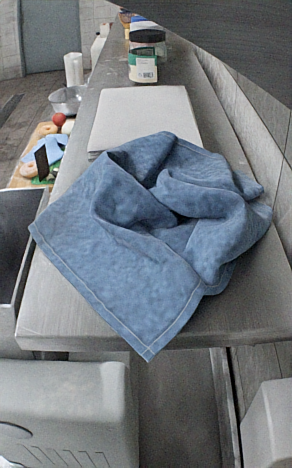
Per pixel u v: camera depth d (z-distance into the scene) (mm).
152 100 656
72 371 451
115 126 574
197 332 327
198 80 807
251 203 457
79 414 410
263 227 405
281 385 333
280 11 229
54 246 407
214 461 652
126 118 596
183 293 335
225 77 682
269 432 300
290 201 402
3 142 3517
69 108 1754
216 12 236
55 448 494
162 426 718
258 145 511
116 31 1286
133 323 332
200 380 797
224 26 244
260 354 522
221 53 259
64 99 1921
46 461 553
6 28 4576
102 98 669
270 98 439
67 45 4977
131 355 534
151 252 355
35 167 1348
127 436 454
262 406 330
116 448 482
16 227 617
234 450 561
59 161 1432
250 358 577
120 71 866
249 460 353
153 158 499
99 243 407
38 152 1273
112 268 382
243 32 246
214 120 642
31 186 1316
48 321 338
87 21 4669
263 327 327
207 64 862
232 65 266
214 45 255
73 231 422
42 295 360
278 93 280
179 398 766
